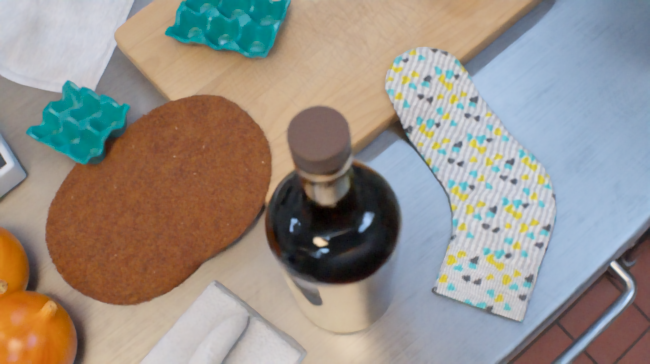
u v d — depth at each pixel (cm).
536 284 58.1
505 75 66.0
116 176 62.4
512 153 62.3
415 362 56.5
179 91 65.3
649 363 141.2
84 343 59.0
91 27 71.8
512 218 60.0
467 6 66.7
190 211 60.6
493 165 62.0
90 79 69.2
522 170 61.6
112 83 68.9
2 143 63.7
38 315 53.1
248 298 59.6
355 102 63.5
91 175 63.2
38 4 71.7
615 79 65.0
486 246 59.3
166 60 66.8
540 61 66.3
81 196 62.4
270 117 63.5
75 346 55.7
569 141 62.9
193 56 66.7
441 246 60.1
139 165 62.5
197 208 60.7
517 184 61.2
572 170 61.8
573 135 63.1
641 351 142.4
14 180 64.0
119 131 62.7
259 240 61.5
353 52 65.5
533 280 57.8
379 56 65.1
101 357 58.4
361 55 65.3
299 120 35.4
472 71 66.4
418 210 61.5
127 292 58.6
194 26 67.2
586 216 60.0
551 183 61.2
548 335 145.8
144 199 61.5
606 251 58.6
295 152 34.8
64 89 66.9
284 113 63.6
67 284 61.2
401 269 59.6
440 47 65.1
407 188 62.3
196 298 59.9
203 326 57.6
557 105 64.4
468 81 64.3
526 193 60.8
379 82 64.1
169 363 56.5
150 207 61.0
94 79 69.2
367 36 66.1
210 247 59.1
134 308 59.9
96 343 58.9
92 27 71.8
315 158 34.6
